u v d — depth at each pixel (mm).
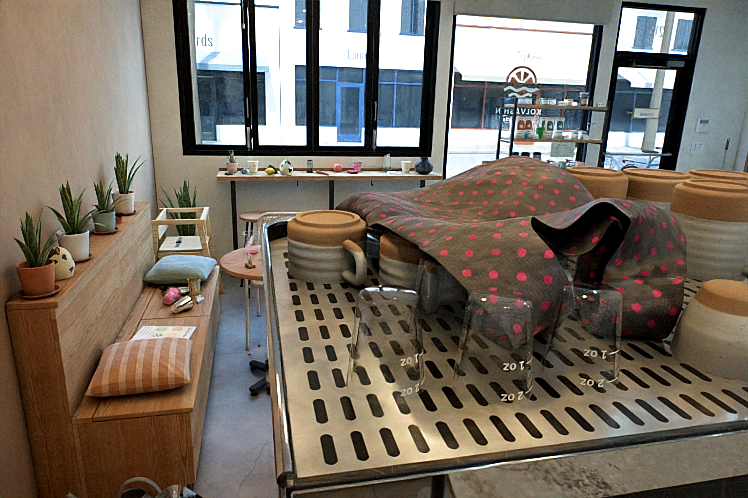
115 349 2191
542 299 343
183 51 4370
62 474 1971
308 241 492
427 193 647
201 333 2638
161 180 4541
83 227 2156
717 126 5655
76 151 2528
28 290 1796
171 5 4193
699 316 360
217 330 3654
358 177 4567
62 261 1978
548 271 347
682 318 376
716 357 350
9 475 1756
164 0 4172
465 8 4646
